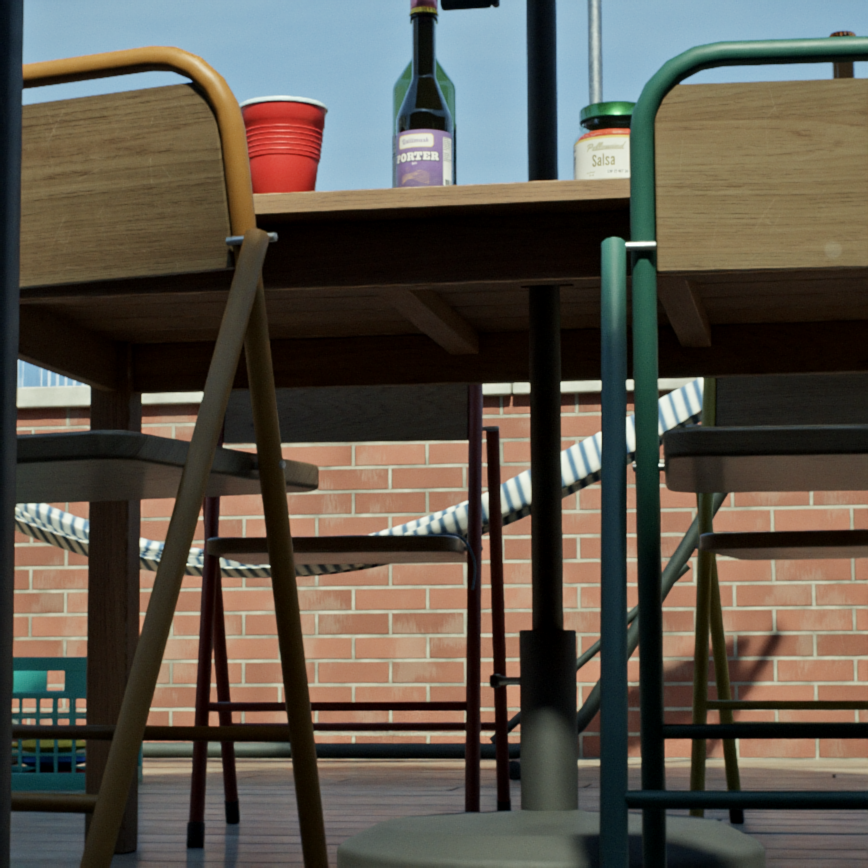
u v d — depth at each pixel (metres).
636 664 5.829
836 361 2.862
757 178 1.829
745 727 1.896
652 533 1.876
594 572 5.877
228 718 3.456
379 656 5.961
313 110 2.273
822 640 5.746
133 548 3.018
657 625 1.889
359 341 2.984
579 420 5.929
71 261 1.885
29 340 2.693
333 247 2.214
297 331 2.936
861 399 3.171
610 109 2.200
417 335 2.970
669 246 1.845
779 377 3.223
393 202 2.149
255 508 6.071
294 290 2.217
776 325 2.881
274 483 1.832
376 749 5.307
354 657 5.973
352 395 3.282
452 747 5.275
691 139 1.831
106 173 1.858
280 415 3.280
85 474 1.789
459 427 3.251
